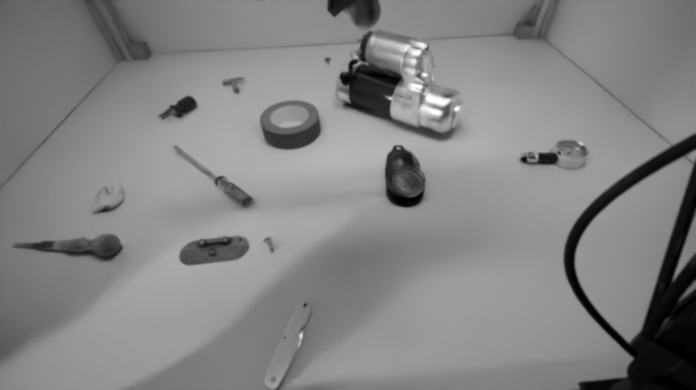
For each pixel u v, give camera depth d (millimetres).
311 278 433
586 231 477
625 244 460
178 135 657
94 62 807
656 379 218
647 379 228
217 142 639
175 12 854
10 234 493
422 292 416
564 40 866
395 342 375
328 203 524
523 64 840
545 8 886
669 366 203
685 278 170
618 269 433
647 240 464
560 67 825
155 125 683
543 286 419
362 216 504
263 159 601
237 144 634
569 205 511
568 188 536
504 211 505
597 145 611
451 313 397
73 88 736
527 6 916
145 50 895
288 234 483
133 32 881
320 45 945
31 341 384
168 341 381
